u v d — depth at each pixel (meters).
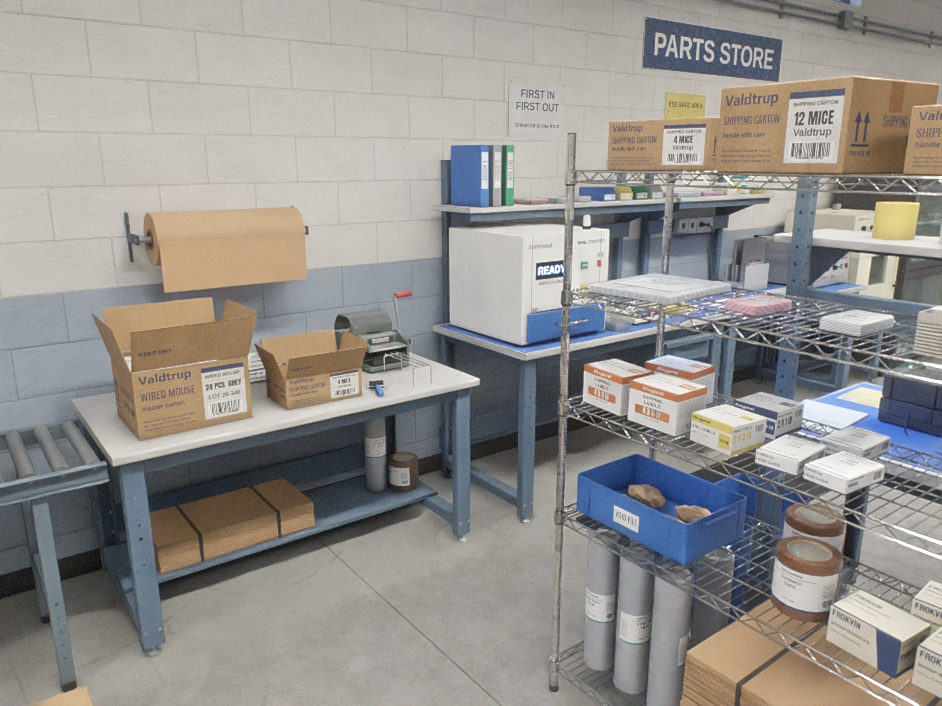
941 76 6.959
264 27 3.179
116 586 2.950
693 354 4.168
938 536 3.511
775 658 1.979
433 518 3.684
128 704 2.428
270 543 3.156
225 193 3.223
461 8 3.737
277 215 3.155
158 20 2.931
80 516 3.135
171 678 2.550
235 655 2.668
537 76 4.112
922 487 2.131
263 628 2.821
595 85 4.383
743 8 5.047
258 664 2.621
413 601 2.994
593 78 4.362
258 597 3.021
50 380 2.961
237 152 3.218
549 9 4.068
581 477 2.281
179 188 3.106
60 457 2.424
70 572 3.153
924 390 2.366
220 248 3.005
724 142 1.750
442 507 3.526
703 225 4.992
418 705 2.424
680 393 1.944
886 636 1.578
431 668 2.600
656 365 2.215
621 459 2.416
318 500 3.553
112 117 2.903
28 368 2.906
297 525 3.246
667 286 2.079
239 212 3.080
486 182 3.597
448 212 3.860
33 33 2.696
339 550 3.383
